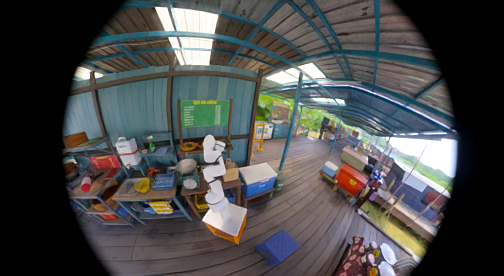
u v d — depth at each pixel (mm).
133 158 557
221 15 396
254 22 570
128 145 479
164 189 729
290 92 4203
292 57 1348
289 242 704
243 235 1062
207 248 722
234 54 1332
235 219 789
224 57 1494
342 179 1898
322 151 4909
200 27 523
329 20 300
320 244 854
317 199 1849
